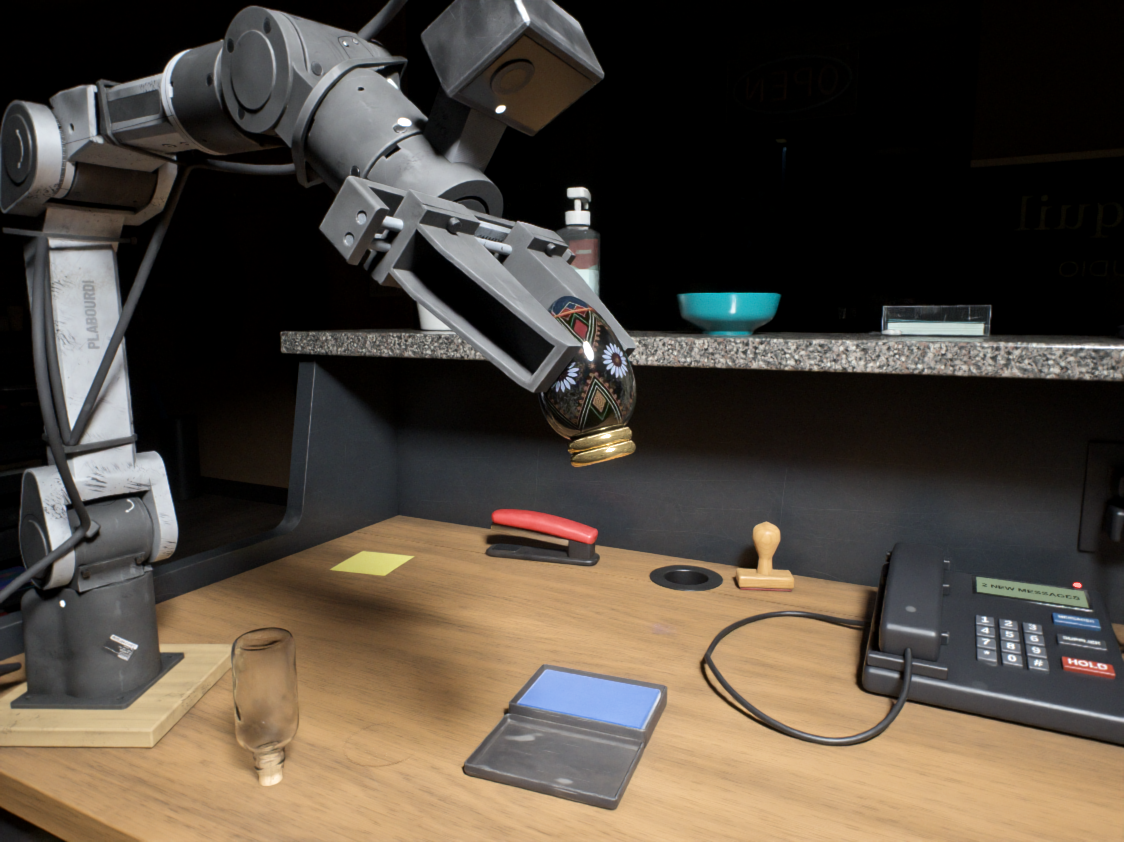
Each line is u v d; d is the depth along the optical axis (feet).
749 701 2.009
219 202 13.693
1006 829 1.510
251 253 13.594
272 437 13.919
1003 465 2.614
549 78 1.065
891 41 17.557
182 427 14.199
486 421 3.560
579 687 1.989
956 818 1.543
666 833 1.497
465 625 2.498
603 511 3.337
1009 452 2.601
